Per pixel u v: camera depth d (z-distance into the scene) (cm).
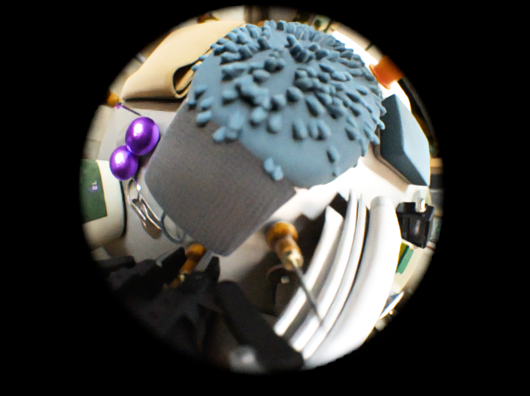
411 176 9.9
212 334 8.6
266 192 7.4
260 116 5.8
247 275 12.5
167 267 6.4
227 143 6.7
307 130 6.5
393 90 19.1
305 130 5.9
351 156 6.9
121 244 11.3
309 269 6.8
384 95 19.2
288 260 6.7
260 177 7.2
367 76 5.9
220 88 6.0
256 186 7.2
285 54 5.6
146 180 7.1
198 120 6.0
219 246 7.7
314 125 6.2
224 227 7.5
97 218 5.4
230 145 6.7
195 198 7.0
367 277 5.1
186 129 6.7
